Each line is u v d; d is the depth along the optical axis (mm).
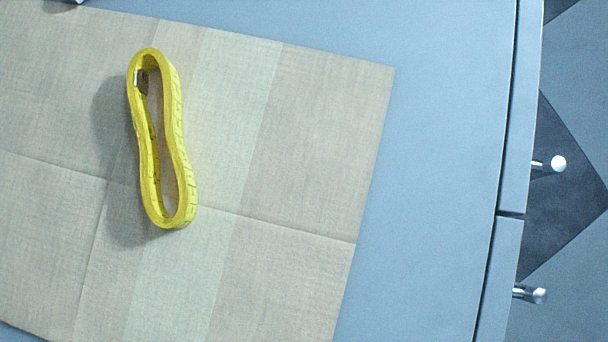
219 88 280
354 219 266
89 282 267
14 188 277
